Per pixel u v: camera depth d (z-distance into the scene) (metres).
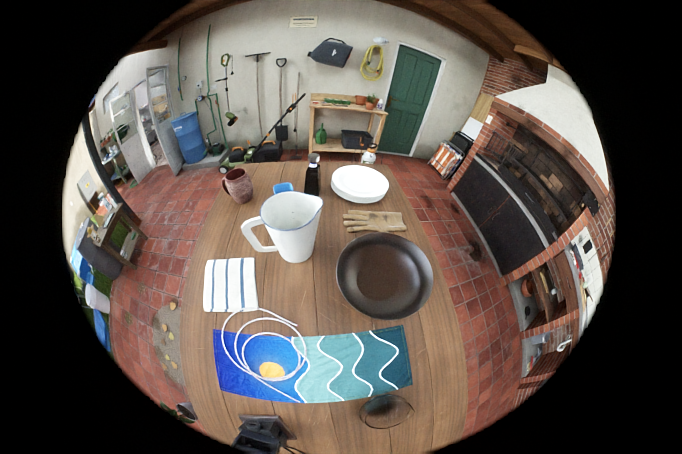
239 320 0.322
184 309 0.289
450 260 1.355
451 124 2.193
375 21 0.853
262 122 1.991
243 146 2.242
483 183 1.504
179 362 0.407
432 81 1.622
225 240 0.480
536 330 0.464
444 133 2.356
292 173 0.762
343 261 0.437
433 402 0.159
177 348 0.494
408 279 0.442
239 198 0.559
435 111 2.019
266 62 1.265
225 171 1.855
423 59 1.336
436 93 1.755
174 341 0.525
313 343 0.315
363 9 0.676
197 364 0.183
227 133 1.990
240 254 0.457
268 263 0.453
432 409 0.135
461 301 1.062
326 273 0.457
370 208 0.656
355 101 1.906
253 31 0.796
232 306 0.340
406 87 1.761
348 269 0.447
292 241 0.351
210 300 0.333
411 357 0.292
